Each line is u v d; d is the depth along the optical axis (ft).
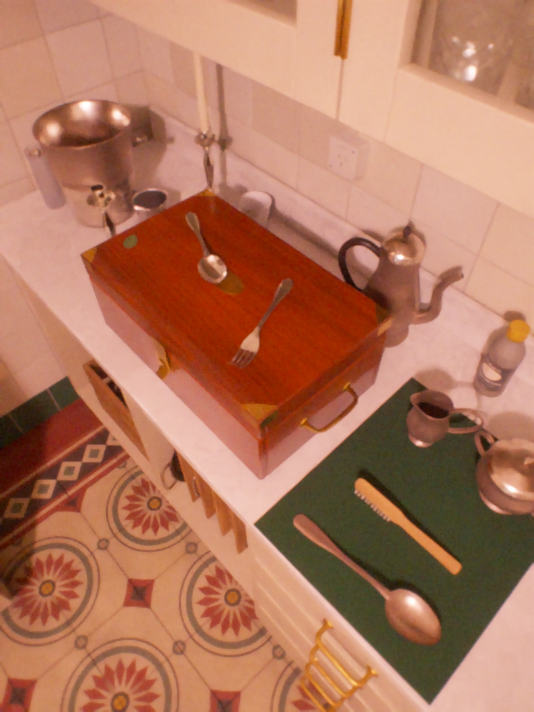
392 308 3.050
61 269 3.812
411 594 2.362
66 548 5.417
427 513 2.647
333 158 3.307
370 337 2.599
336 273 3.759
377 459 2.837
